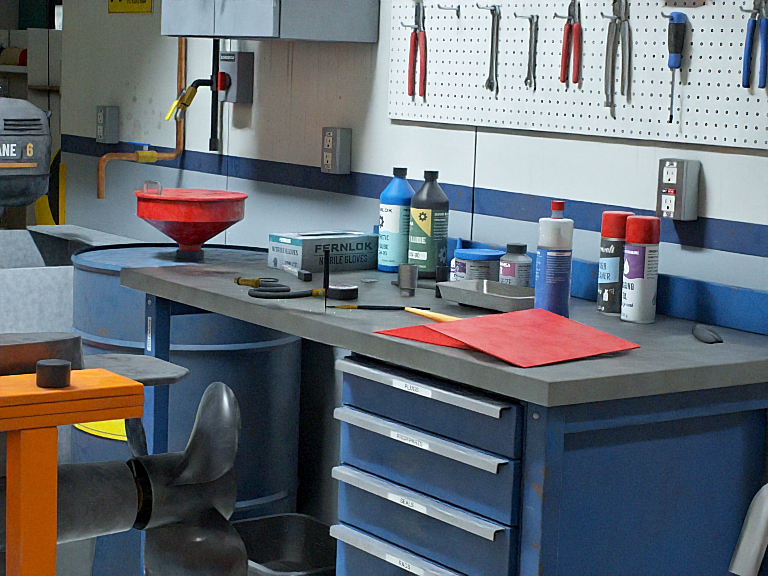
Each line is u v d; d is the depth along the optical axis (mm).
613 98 3409
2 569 2311
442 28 3862
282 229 4496
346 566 3076
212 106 4694
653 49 3309
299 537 3949
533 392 2579
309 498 4449
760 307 3092
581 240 3526
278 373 4119
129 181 5219
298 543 3947
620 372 2650
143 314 3978
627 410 2724
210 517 2434
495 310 3279
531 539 2661
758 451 2996
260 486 4114
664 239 3326
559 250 3035
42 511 2121
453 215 3881
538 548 2648
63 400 2118
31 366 2259
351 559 3061
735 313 3143
